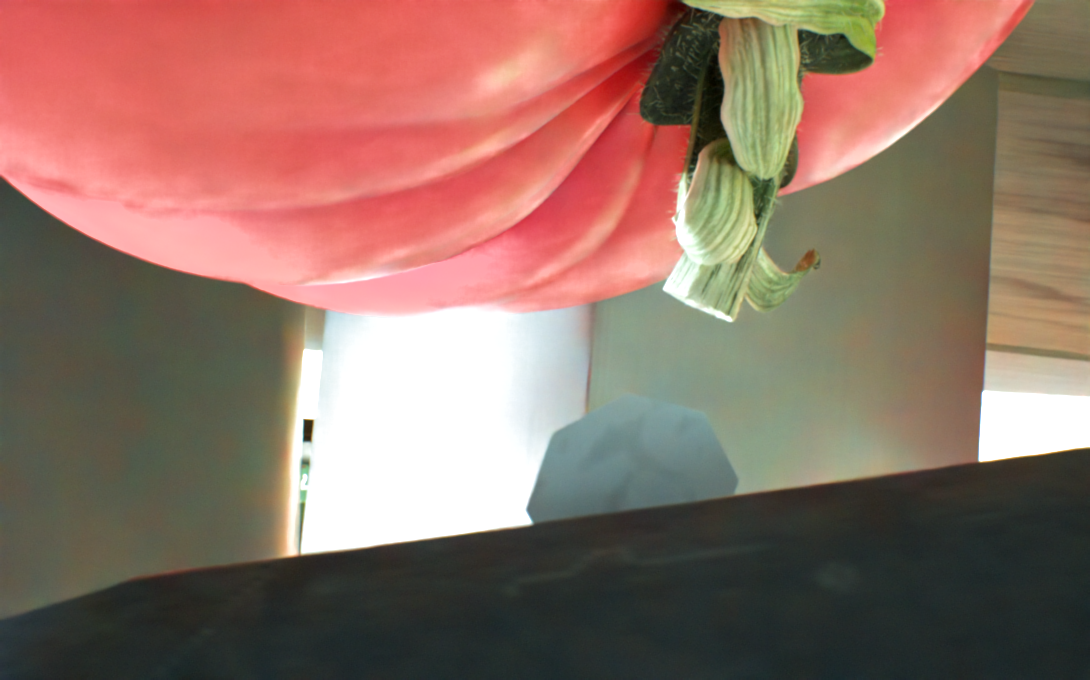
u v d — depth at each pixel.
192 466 0.458
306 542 0.352
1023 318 0.512
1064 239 0.455
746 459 0.320
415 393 0.338
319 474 0.353
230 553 0.459
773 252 0.327
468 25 0.163
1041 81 0.381
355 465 0.346
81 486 0.444
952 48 0.193
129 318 0.457
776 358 0.325
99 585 0.443
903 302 0.338
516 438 0.318
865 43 0.183
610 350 0.311
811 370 0.328
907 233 0.340
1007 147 0.407
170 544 0.453
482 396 0.326
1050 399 0.582
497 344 0.325
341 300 0.204
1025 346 0.534
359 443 0.346
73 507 0.443
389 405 0.342
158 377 0.458
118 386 0.453
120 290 0.456
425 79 0.166
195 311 0.464
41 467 0.440
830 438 0.328
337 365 0.355
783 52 0.174
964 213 0.347
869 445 0.332
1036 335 0.524
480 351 0.328
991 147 0.351
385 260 0.186
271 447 0.468
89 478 0.446
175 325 0.462
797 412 0.326
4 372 0.438
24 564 0.434
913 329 0.339
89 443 0.447
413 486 0.334
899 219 0.340
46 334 0.445
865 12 0.180
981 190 0.349
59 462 0.443
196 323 0.464
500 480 0.319
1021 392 0.578
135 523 0.450
